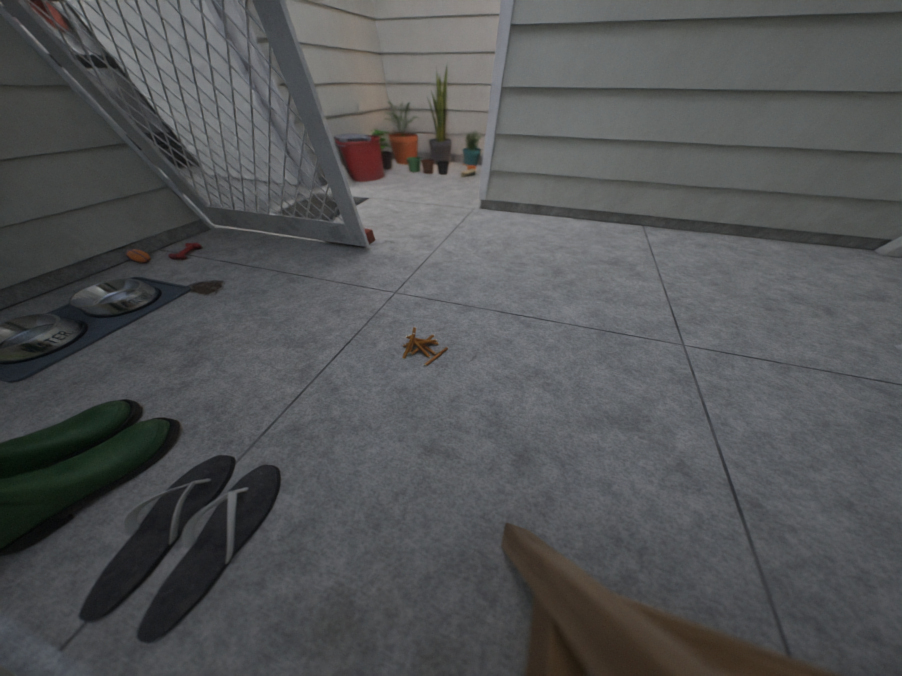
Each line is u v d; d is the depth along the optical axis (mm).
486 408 565
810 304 838
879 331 748
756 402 580
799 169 958
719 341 716
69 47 697
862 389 606
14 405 564
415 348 690
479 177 1906
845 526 419
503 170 1237
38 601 354
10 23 661
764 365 656
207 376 622
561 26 823
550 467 480
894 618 347
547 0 784
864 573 379
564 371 639
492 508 433
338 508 432
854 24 688
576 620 177
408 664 317
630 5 752
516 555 323
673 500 443
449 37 1643
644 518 425
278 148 791
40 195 787
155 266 982
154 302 819
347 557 388
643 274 962
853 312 810
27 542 384
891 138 834
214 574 364
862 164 904
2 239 758
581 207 1289
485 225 1277
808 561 388
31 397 578
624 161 1081
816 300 853
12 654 352
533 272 967
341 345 697
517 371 638
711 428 536
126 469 448
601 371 639
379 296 855
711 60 799
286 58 585
